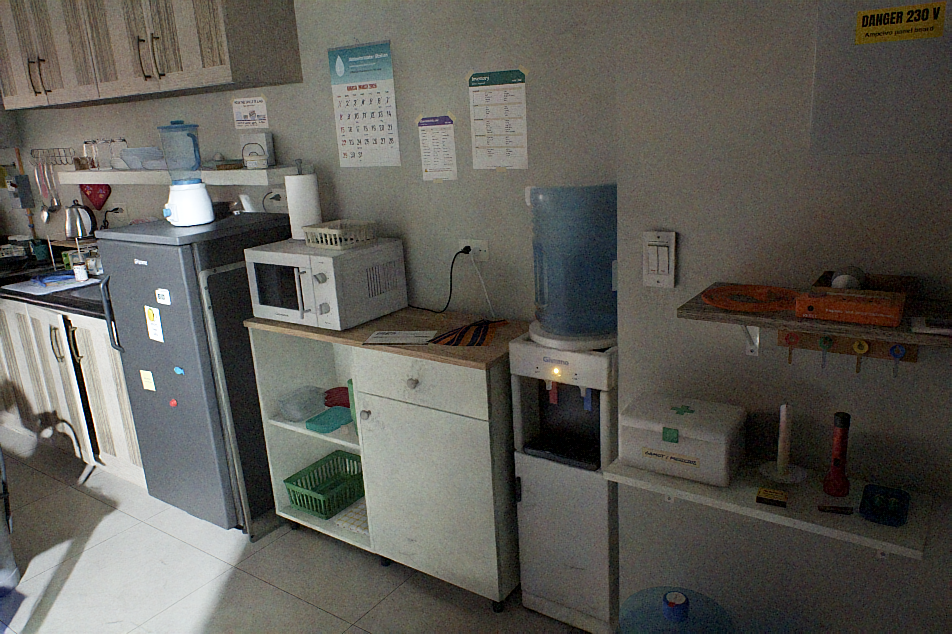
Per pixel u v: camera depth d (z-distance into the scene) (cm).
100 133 361.4
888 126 116.3
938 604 139.8
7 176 416.4
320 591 242.9
